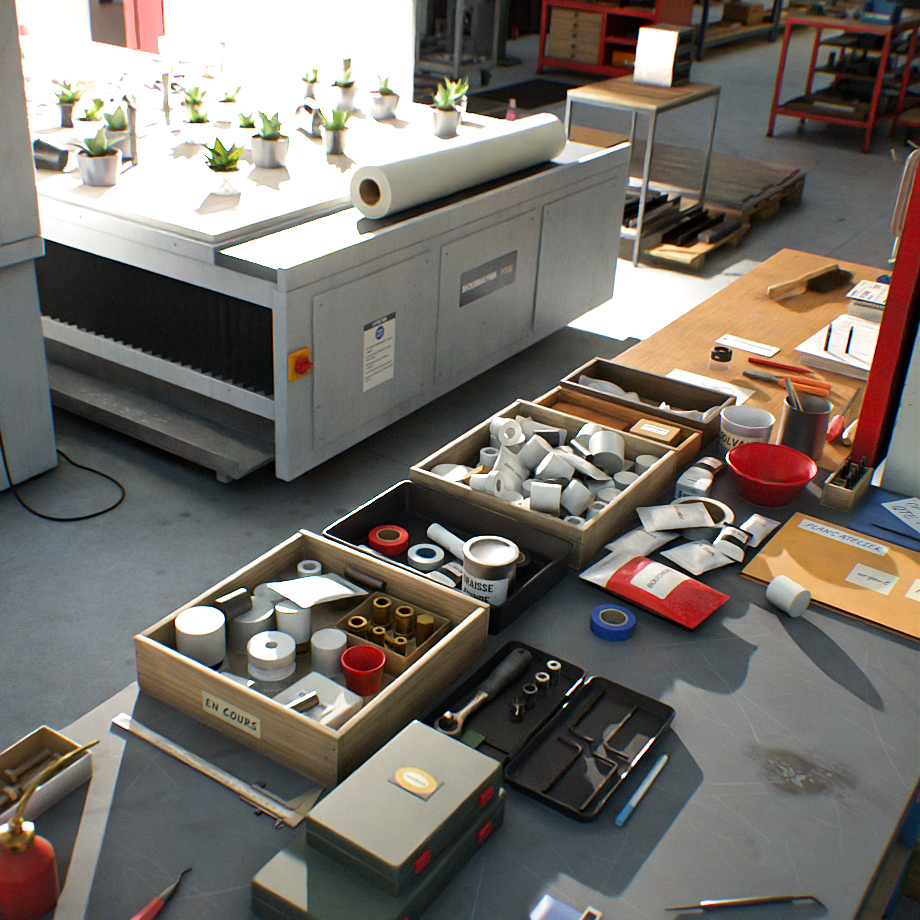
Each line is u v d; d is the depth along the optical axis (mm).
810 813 1362
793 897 1244
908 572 1824
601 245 4763
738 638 1660
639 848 1300
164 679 1453
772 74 11376
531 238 4255
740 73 11327
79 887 1212
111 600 3140
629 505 1896
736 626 1685
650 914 1220
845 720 1513
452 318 3961
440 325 3910
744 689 1559
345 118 4262
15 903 1155
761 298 2946
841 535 1913
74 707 2755
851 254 6278
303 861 1200
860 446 2084
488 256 4038
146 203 3602
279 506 3622
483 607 1555
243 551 3387
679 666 1595
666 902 1235
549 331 4614
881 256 6275
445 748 1301
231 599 1528
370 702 1373
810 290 3021
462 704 1496
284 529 3505
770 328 2761
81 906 1191
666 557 1840
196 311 3542
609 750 1427
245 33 7384
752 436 2108
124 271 3653
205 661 1481
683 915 1222
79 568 3265
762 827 1338
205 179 3881
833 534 1915
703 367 2530
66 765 1361
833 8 8762
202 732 1429
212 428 3765
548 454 1936
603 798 1360
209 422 3802
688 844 1309
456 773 1267
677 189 6553
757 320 2804
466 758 1288
